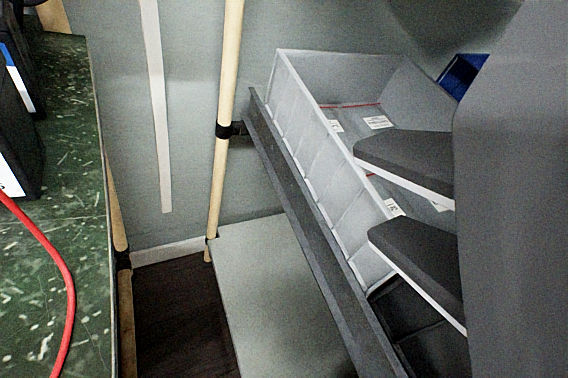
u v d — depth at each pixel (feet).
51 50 1.309
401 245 0.385
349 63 1.951
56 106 1.100
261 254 2.999
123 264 2.639
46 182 0.889
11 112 0.753
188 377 2.727
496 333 0.206
